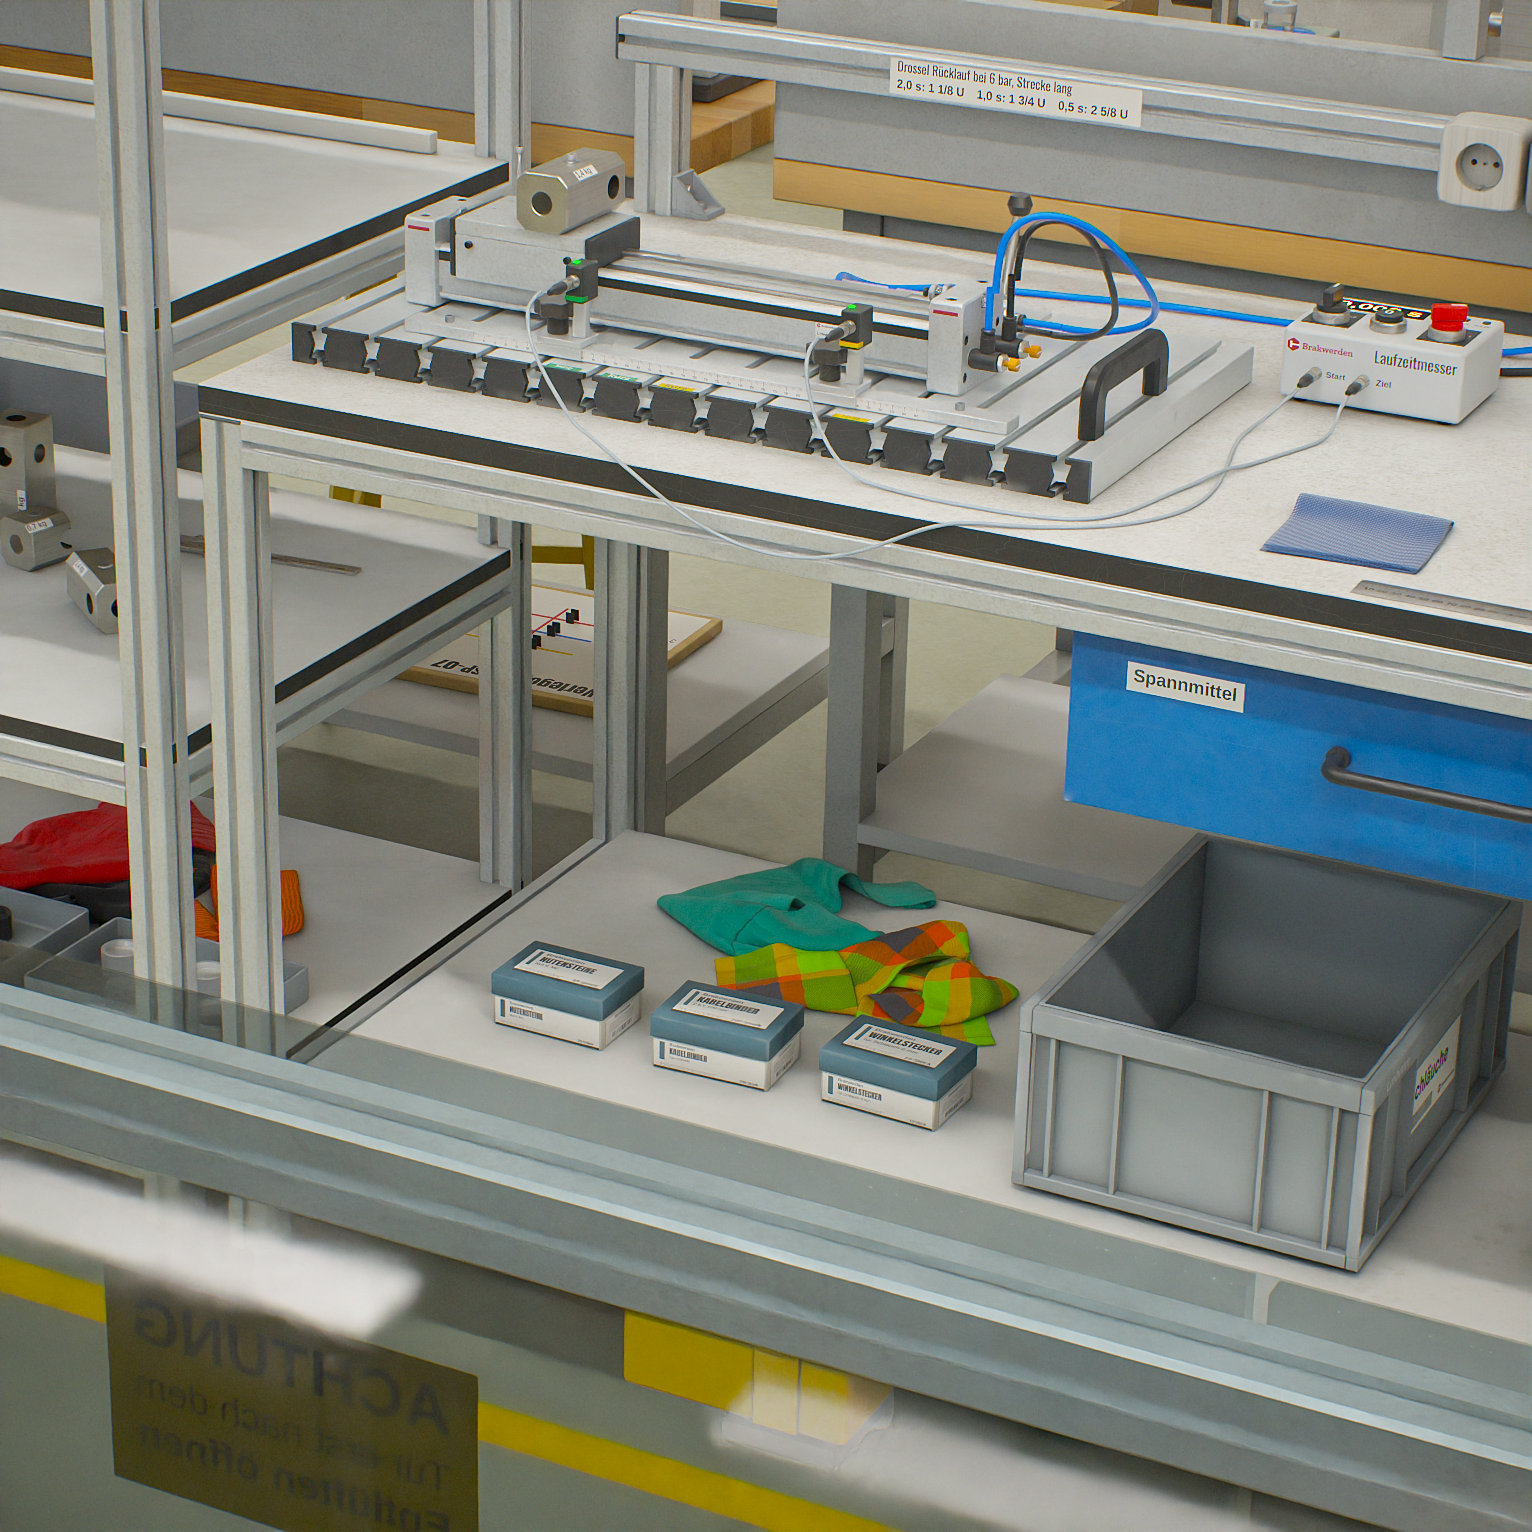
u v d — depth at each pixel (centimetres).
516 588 371.6
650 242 348.4
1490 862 271.7
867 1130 326.0
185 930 330.4
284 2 376.5
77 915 369.4
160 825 324.3
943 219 351.8
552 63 365.0
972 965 345.8
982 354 296.0
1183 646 274.3
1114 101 332.6
